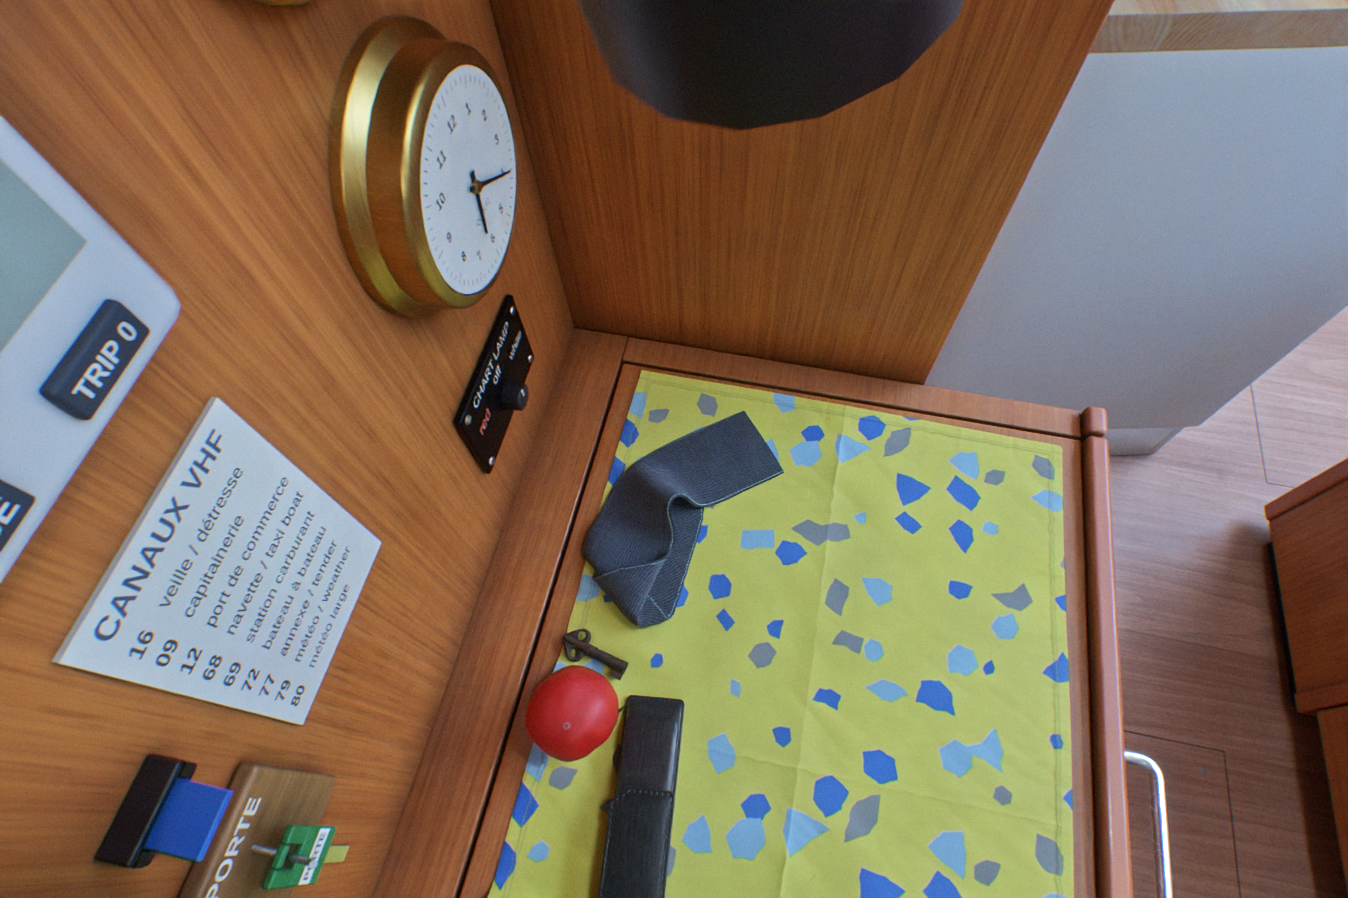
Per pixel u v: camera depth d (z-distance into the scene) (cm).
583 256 59.5
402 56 31.6
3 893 22.0
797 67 6.1
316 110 29.2
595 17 6.4
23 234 17.1
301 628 34.1
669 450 61.7
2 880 21.9
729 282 58.6
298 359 30.8
